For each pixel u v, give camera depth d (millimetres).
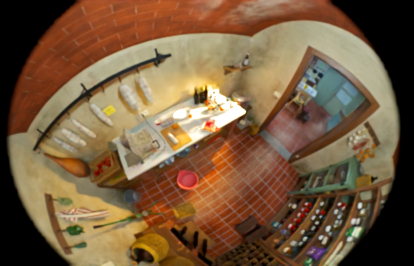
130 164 989
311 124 2515
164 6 246
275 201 1492
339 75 1536
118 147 1176
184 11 348
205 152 2097
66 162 504
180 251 744
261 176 1796
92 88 437
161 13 306
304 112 2301
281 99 1371
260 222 1296
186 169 1912
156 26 428
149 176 1366
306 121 2577
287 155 2000
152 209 1464
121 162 1173
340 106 2226
